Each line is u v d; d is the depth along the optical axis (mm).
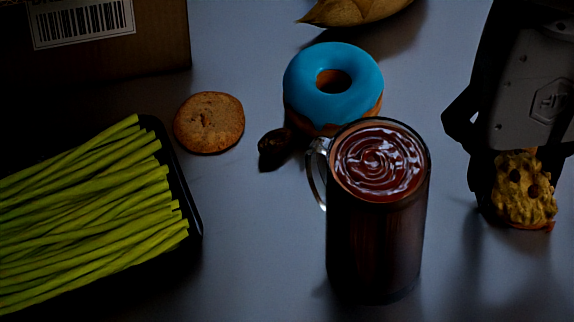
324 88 834
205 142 780
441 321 656
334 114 761
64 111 822
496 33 608
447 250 700
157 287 684
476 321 655
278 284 683
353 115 765
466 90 654
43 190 734
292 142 787
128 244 690
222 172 764
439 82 836
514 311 659
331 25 875
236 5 925
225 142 781
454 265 690
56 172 751
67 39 812
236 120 797
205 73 853
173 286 684
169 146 762
